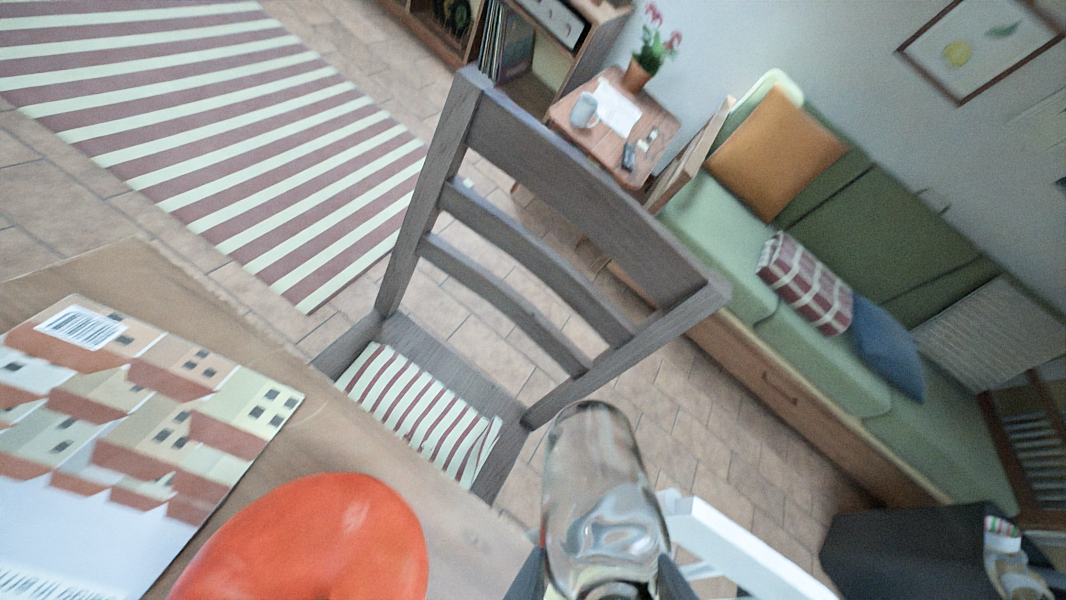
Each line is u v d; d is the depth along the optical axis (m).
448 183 0.528
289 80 1.517
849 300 1.601
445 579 0.372
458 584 0.375
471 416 0.747
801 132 1.621
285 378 0.391
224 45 1.459
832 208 1.821
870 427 1.613
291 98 1.481
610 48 2.032
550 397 0.721
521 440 0.781
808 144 1.626
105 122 1.152
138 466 0.318
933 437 1.568
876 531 1.517
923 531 1.406
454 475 0.653
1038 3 1.401
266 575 0.234
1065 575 1.308
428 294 1.356
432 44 2.016
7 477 0.291
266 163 1.308
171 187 1.142
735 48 1.797
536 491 1.201
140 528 0.303
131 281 0.375
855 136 1.791
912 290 1.886
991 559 1.265
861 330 1.602
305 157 1.386
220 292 1.072
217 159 1.241
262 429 0.361
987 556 1.288
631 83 1.824
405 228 0.605
